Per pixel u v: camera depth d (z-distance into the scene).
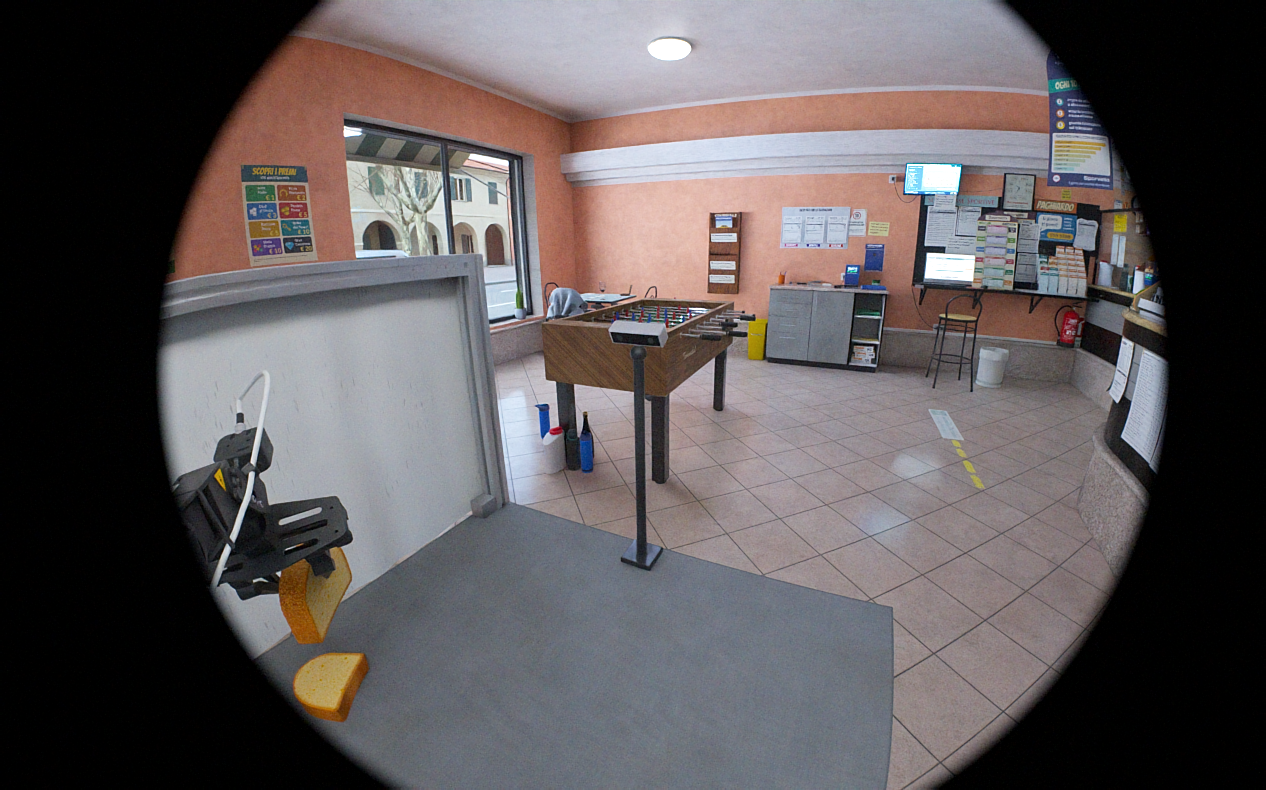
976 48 3.047
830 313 4.612
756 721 0.497
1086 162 1.690
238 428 0.369
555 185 5.618
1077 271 3.801
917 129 4.046
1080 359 4.012
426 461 0.817
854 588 1.672
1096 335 3.764
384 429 0.730
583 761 0.448
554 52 3.569
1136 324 1.661
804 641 0.614
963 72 3.591
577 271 6.250
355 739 0.432
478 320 0.842
